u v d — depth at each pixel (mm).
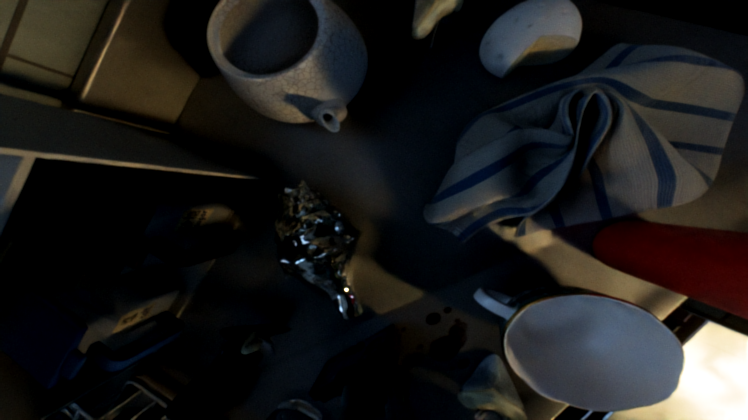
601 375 178
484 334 222
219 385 251
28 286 212
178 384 304
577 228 203
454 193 189
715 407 262
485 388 209
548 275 209
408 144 232
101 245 187
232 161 276
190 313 296
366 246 244
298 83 177
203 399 240
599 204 197
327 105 198
